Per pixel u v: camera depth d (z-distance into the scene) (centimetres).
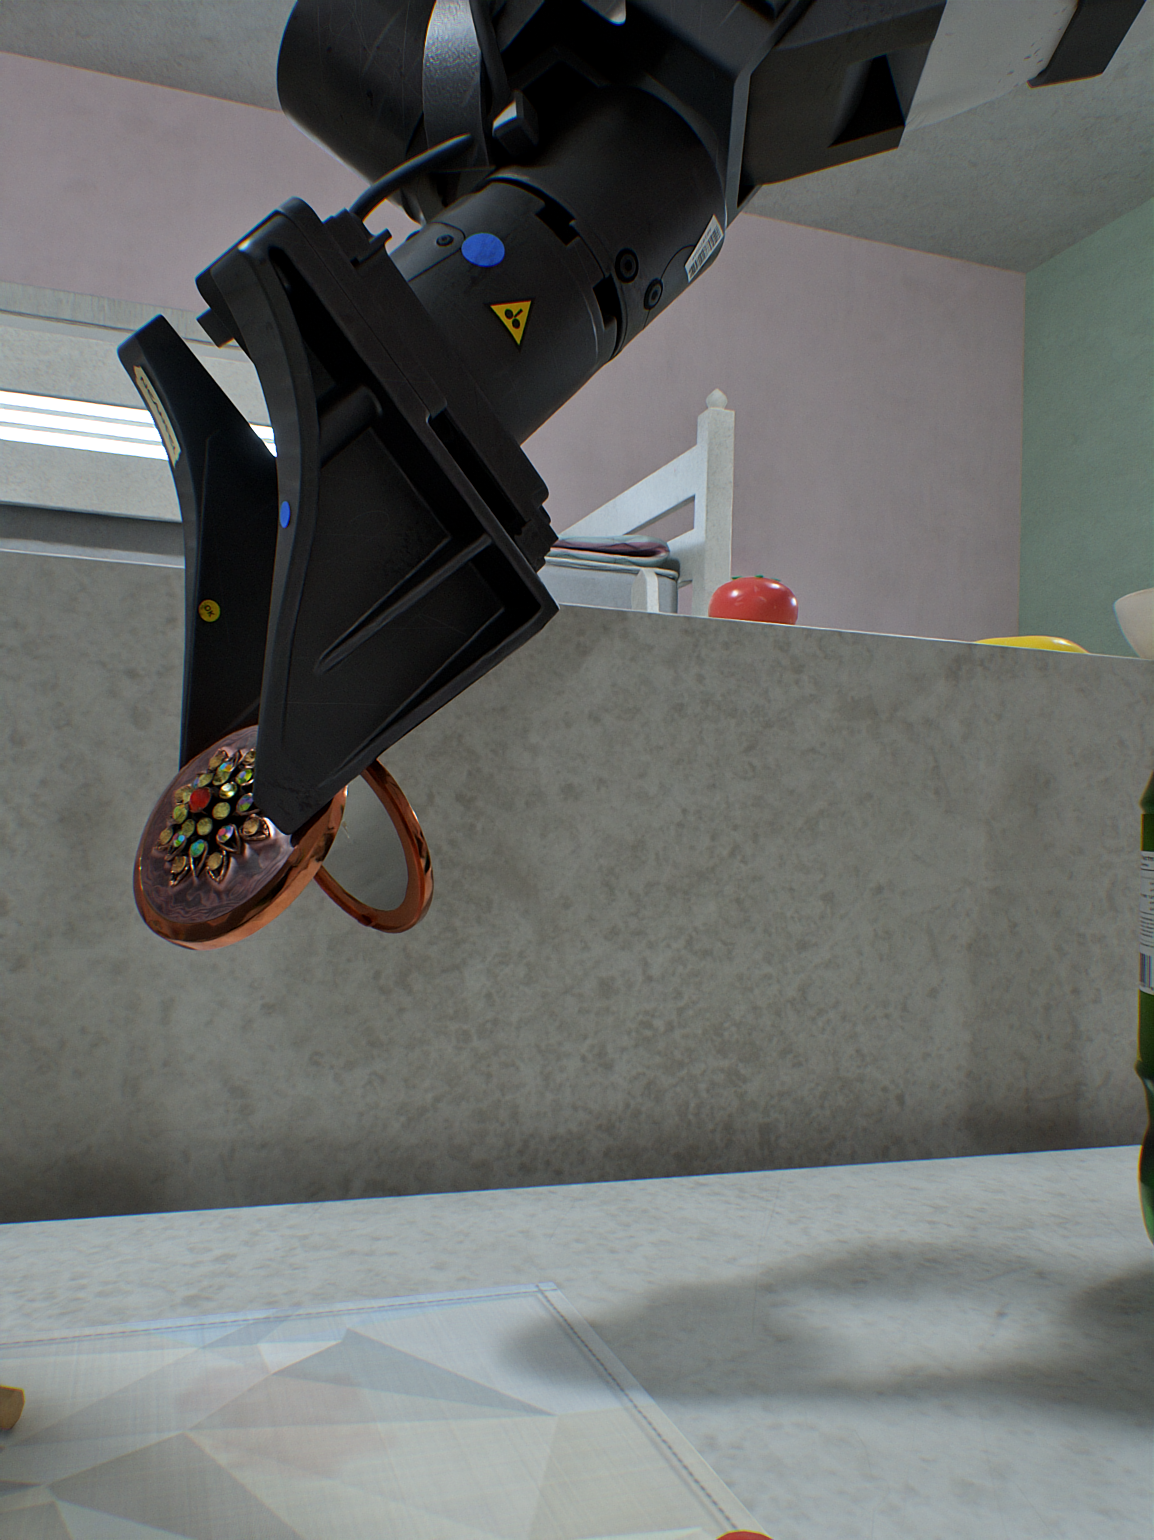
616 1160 51.7
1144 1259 40.5
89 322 310.8
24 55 307.7
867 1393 30.2
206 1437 26.5
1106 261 373.6
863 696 56.3
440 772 49.6
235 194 324.4
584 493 355.0
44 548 179.1
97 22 293.7
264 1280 36.1
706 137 33.8
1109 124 321.3
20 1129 44.2
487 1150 49.8
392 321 27.0
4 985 44.1
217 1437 26.6
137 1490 24.4
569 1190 45.8
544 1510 24.2
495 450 28.6
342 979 48.1
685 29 29.9
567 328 30.6
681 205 32.1
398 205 34.5
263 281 23.9
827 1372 31.3
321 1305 33.8
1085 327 380.8
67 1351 30.5
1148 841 39.6
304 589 26.8
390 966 48.7
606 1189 46.1
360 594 27.4
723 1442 27.5
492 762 50.3
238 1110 46.7
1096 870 60.4
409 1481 25.1
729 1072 53.5
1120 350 366.4
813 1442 27.7
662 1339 32.9
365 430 26.2
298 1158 47.4
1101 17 32.1
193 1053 46.2
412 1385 29.3
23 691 44.6
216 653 31.9
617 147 31.4
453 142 31.6
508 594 28.7
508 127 30.8
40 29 297.1
